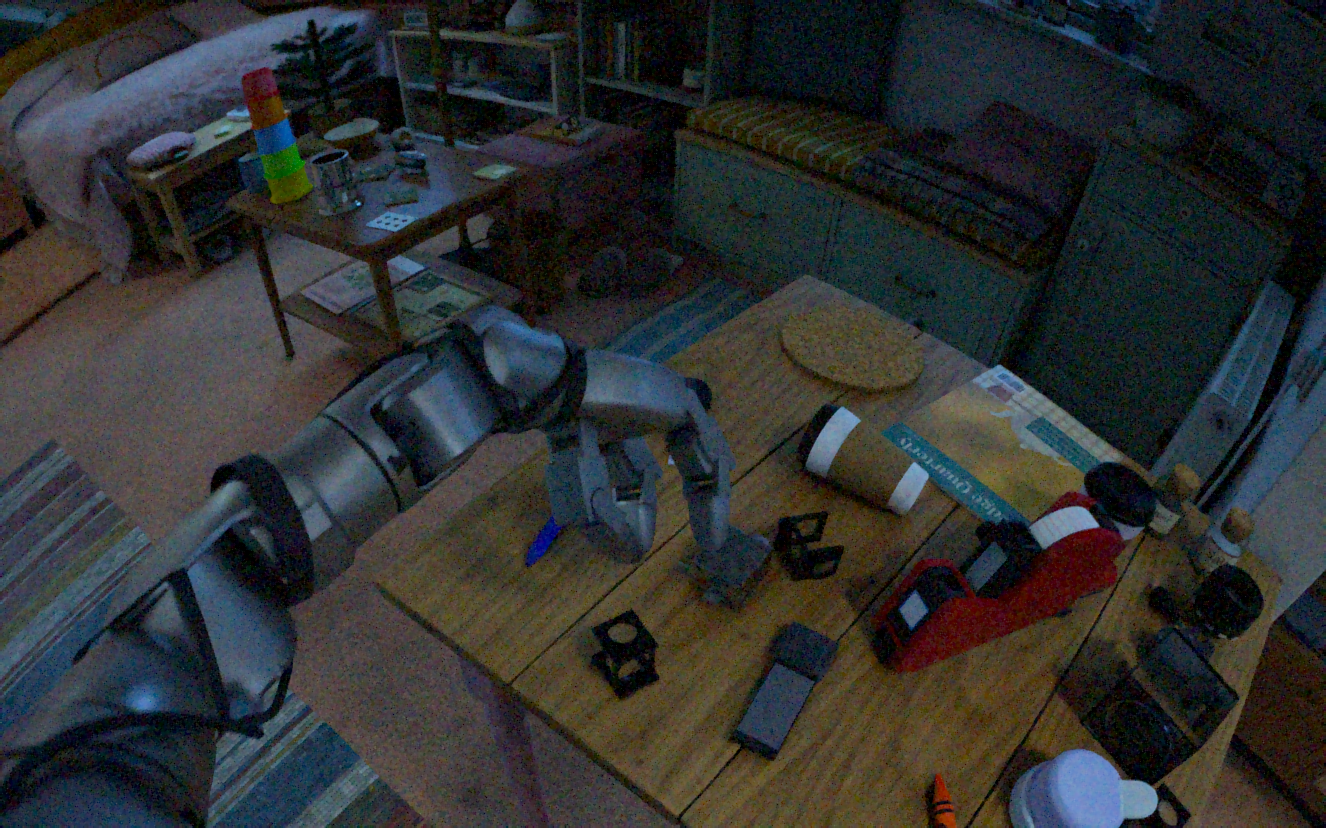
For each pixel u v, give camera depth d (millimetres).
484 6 1677
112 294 2094
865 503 637
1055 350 1601
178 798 196
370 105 2299
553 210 1772
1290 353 928
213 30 2080
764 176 1612
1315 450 515
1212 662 586
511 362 325
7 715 1436
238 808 1353
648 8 1636
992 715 561
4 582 1581
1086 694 570
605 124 1762
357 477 296
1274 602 617
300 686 1450
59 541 1619
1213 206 1001
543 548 605
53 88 1806
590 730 555
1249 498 667
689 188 1786
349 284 1683
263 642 290
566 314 1882
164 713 199
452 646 593
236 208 1355
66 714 185
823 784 540
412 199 1287
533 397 345
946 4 1153
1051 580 503
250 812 1351
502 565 609
